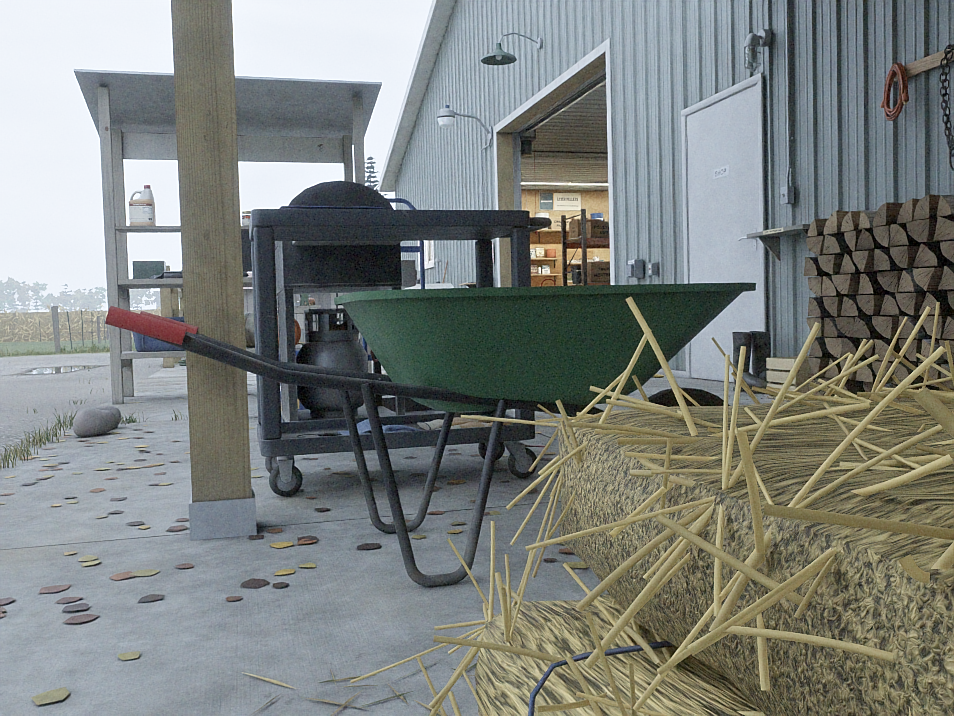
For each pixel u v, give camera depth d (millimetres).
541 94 10095
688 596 363
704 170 6724
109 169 6066
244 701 1221
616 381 553
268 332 2584
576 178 18621
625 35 8000
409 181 17851
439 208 15332
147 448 3828
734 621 248
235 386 2175
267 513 2436
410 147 17618
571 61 9268
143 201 6180
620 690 394
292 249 3566
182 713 1188
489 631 493
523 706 436
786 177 5685
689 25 6888
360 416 3843
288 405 3595
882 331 4282
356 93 6487
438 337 1691
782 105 5783
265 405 2589
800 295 5678
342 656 1375
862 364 505
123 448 3850
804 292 5637
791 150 5683
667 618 392
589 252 20339
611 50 8262
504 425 2788
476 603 1613
